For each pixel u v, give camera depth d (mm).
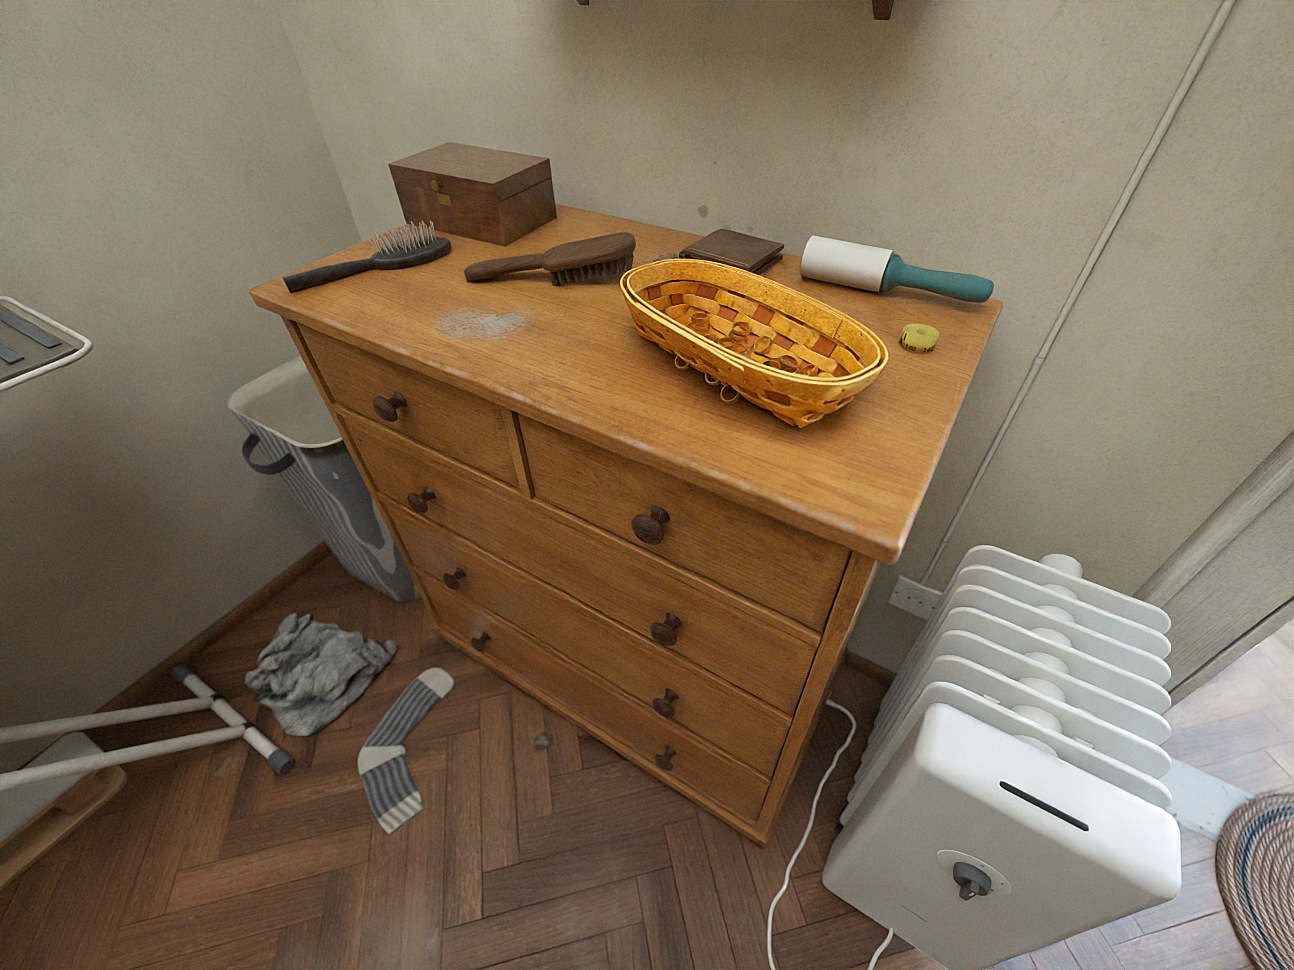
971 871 662
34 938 1015
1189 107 556
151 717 1176
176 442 1205
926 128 671
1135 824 555
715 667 748
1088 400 753
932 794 623
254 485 1377
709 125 797
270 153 1161
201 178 1082
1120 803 567
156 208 1044
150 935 1013
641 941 992
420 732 1252
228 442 1291
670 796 1153
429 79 1000
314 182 1248
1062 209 650
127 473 1152
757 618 636
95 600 1186
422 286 766
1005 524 924
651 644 805
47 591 1113
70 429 1054
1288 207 561
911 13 619
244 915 1029
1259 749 1214
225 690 1330
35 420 1010
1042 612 733
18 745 1167
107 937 1013
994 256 711
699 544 604
